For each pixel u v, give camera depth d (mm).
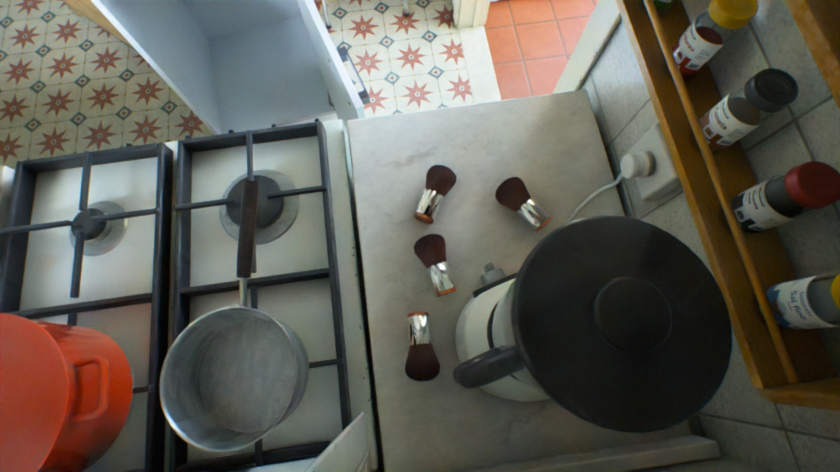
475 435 593
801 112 386
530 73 1827
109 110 1811
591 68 749
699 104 468
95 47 1910
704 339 271
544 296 281
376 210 695
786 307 363
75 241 657
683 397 262
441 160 719
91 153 710
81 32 1936
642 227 295
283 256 687
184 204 672
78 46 1913
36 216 716
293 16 1759
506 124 737
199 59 1587
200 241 697
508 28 1899
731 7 392
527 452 586
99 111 1811
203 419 554
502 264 664
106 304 637
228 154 743
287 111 1639
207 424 550
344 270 678
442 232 682
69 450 487
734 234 393
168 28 1367
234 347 602
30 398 464
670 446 546
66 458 489
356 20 1927
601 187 699
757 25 418
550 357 270
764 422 479
